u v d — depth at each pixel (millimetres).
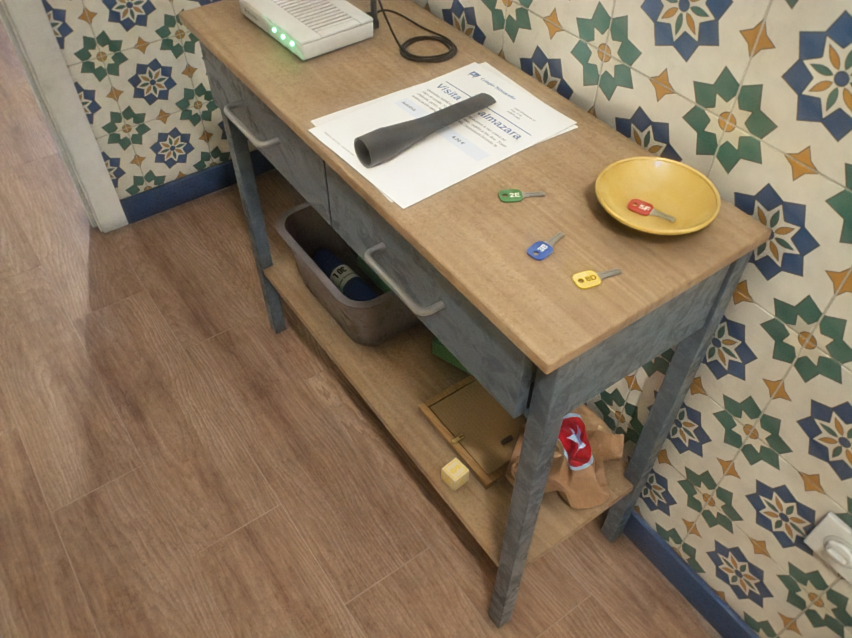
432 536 1425
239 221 2068
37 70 1664
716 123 848
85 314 1822
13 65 2660
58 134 1811
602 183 840
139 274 1920
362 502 1474
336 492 1489
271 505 1469
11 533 1425
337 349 1461
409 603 1336
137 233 2031
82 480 1505
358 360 1442
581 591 1352
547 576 1371
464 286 768
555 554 1401
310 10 1125
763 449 1018
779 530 1063
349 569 1379
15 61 2679
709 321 933
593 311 741
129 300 1856
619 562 1391
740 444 1053
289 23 1095
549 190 876
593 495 1227
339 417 1614
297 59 1089
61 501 1473
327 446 1563
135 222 2063
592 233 823
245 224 2059
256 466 1530
